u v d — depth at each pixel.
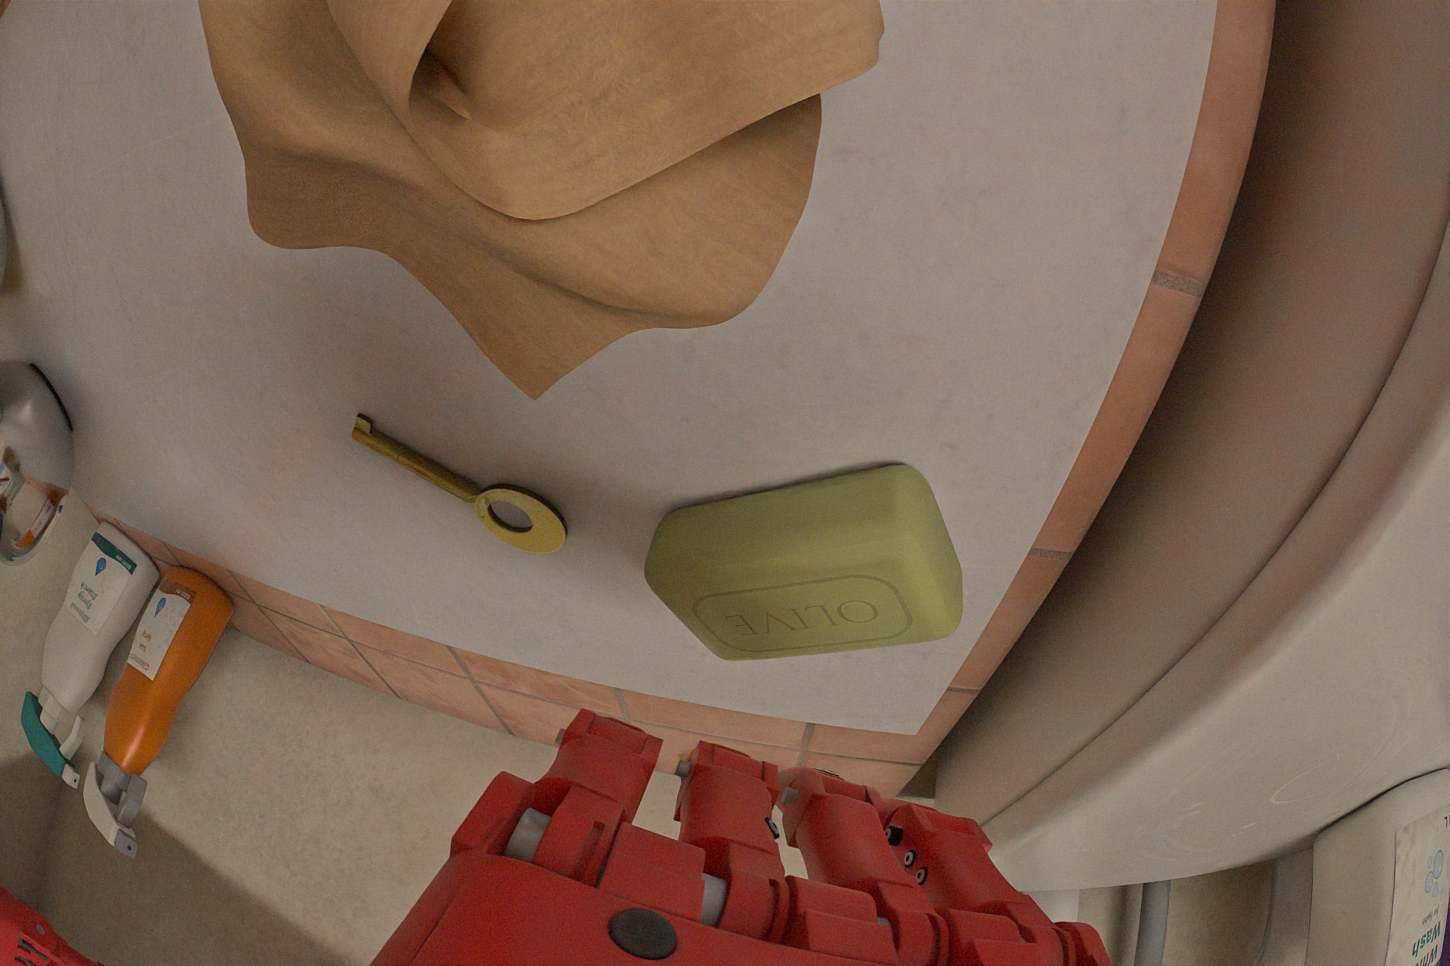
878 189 0.123
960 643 0.237
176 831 0.346
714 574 0.181
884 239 0.131
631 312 0.139
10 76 0.083
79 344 0.219
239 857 0.348
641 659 0.295
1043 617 0.249
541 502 0.215
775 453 0.184
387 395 0.198
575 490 0.214
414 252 0.151
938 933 0.060
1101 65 0.090
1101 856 0.230
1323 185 0.080
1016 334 0.140
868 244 0.133
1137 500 0.180
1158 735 0.138
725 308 0.128
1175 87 0.087
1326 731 0.122
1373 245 0.066
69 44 0.087
